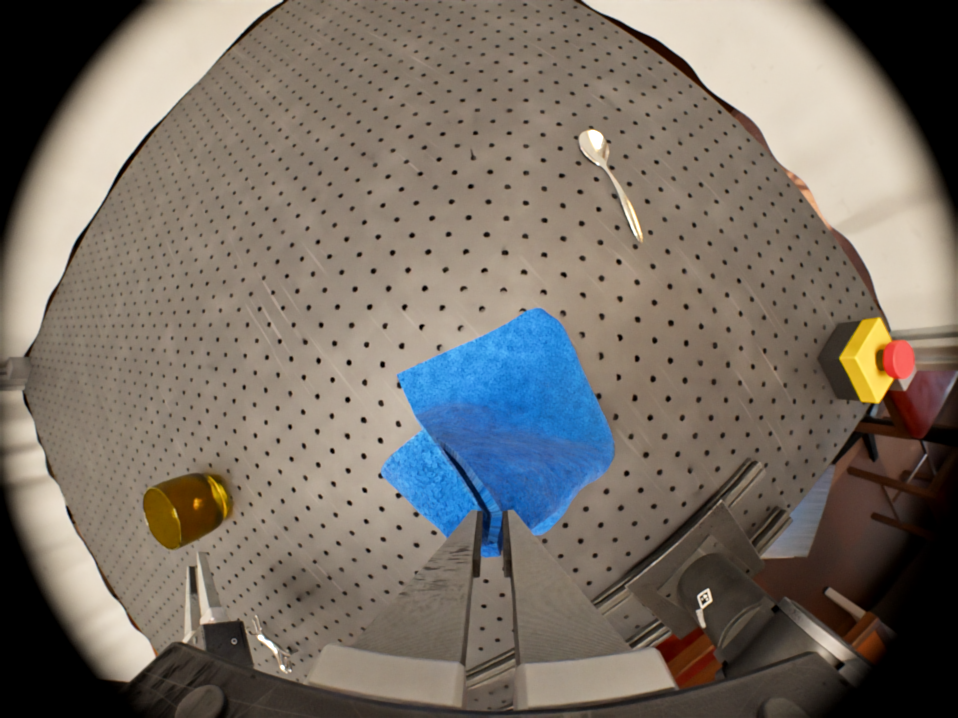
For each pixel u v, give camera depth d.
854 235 0.246
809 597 1.054
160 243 0.332
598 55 0.285
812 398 0.261
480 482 0.128
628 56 0.282
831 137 0.197
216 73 0.334
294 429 0.305
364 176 0.304
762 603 0.157
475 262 0.293
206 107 0.332
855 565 1.029
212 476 0.316
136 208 0.340
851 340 0.225
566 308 0.286
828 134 0.197
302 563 0.304
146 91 0.293
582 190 0.286
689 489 0.274
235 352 0.313
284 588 0.306
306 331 0.305
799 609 0.128
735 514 0.268
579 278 0.286
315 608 0.303
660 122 0.279
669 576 0.247
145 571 0.332
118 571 0.339
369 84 0.307
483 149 0.294
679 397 0.277
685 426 0.276
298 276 0.307
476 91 0.296
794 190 0.264
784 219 0.268
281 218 0.311
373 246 0.301
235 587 0.313
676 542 0.250
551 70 0.290
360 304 0.301
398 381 0.297
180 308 0.324
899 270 0.215
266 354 0.309
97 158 0.309
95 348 0.344
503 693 0.284
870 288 1.055
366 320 0.300
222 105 0.329
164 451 0.324
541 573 0.076
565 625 0.056
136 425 0.331
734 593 0.180
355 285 0.302
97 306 0.345
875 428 0.801
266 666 0.310
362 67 0.309
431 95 0.300
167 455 0.324
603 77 0.285
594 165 0.285
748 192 0.270
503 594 0.291
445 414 0.254
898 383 0.219
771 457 0.265
